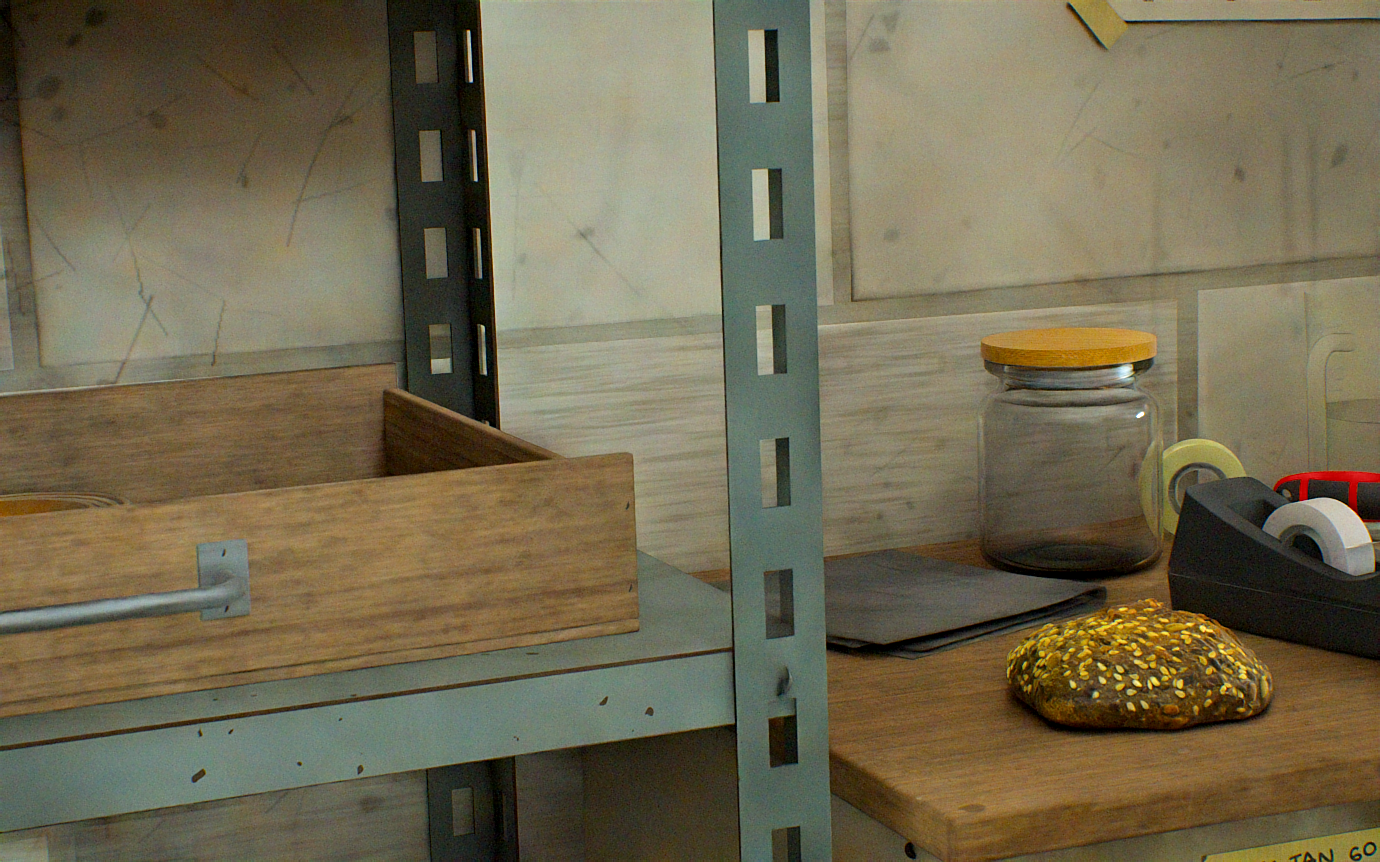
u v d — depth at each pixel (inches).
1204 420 62.44
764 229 57.55
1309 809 42.41
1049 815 40.57
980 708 46.02
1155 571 56.31
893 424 59.38
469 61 54.54
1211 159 61.56
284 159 53.35
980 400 60.14
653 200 56.48
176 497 50.04
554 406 56.22
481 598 39.48
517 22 54.82
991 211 59.57
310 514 38.26
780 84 38.37
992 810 40.31
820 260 58.16
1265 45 61.68
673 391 57.22
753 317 38.71
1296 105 62.22
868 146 58.21
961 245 59.40
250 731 36.79
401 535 38.85
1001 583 54.08
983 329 59.93
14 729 36.35
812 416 39.28
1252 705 44.52
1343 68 62.56
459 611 39.36
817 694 39.94
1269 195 62.29
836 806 44.92
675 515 57.63
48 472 49.04
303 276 53.81
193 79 52.46
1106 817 40.96
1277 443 63.28
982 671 48.51
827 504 59.01
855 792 43.00
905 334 59.19
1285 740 43.57
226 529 37.80
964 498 60.33
